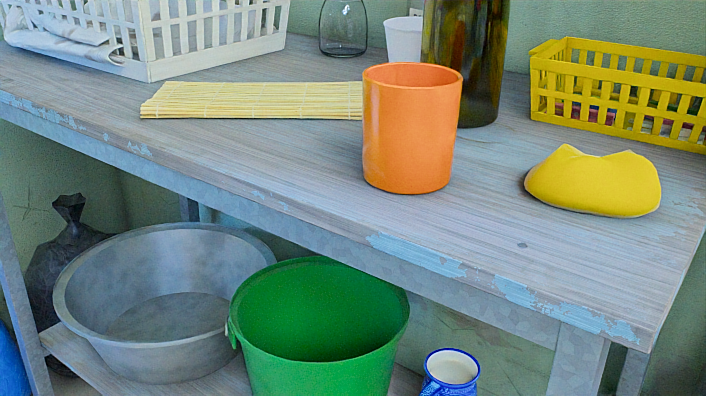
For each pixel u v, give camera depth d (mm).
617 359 934
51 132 780
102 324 1180
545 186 481
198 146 589
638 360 837
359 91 731
